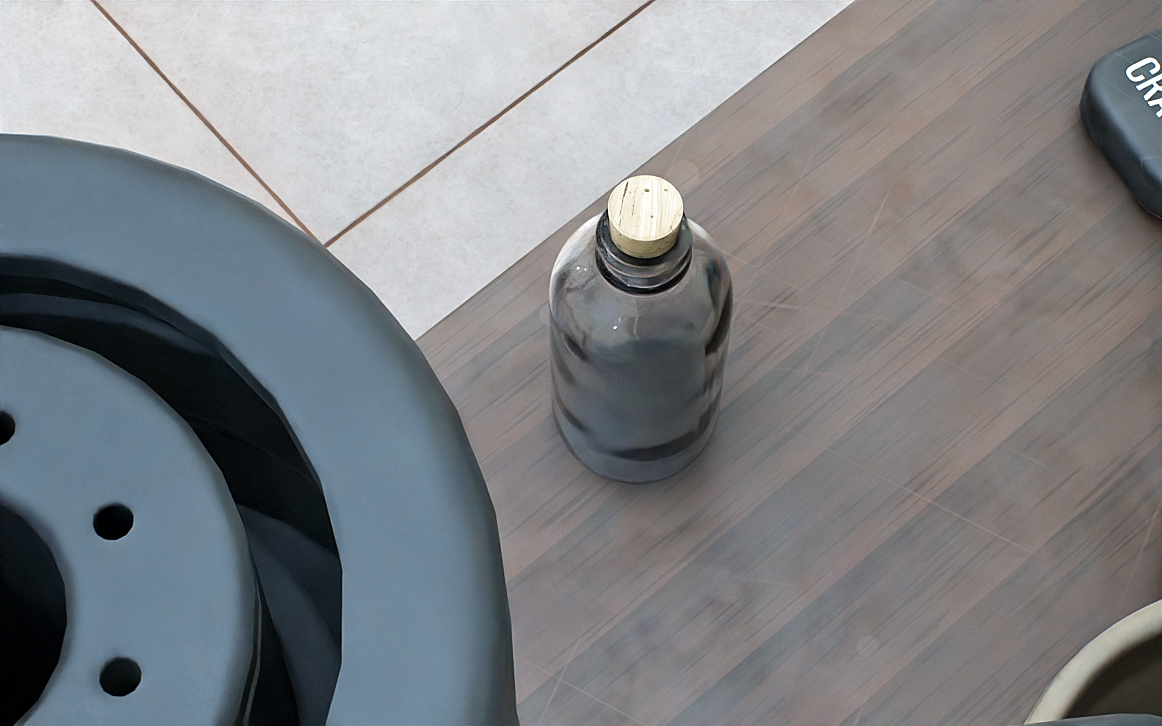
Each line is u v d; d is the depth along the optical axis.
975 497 0.612
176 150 1.285
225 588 0.098
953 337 0.630
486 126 1.290
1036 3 0.670
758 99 0.658
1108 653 0.490
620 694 0.592
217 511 0.099
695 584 0.603
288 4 1.320
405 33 1.313
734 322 0.632
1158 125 0.635
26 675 0.120
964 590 0.602
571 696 0.592
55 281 0.113
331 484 0.100
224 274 0.104
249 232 0.105
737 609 0.600
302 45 1.310
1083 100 0.647
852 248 0.640
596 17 1.316
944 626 0.599
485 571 0.099
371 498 0.100
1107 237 0.641
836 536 0.608
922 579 0.603
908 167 0.650
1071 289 0.635
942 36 0.666
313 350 0.103
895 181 0.648
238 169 1.280
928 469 0.615
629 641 0.597
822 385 0.624
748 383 0.625
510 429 0.620
